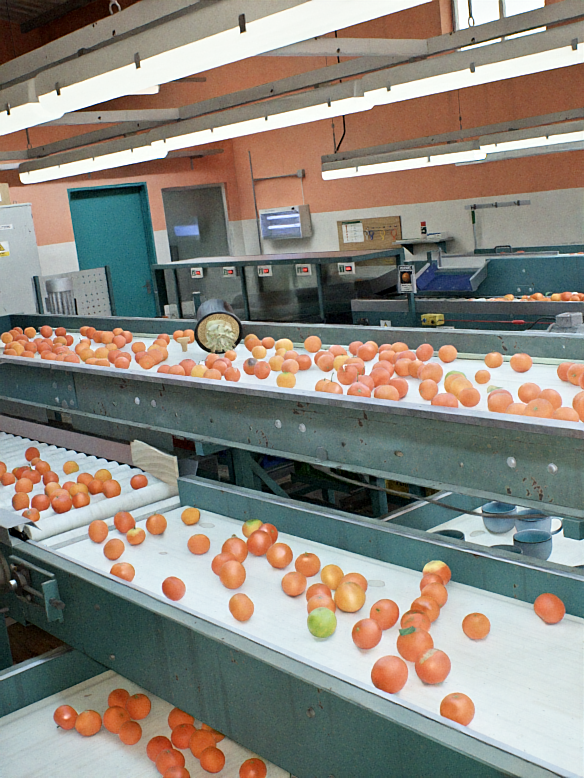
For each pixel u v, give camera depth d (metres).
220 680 1.873
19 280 9.288
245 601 1.990
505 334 2.789
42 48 2.253
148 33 1.878
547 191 8.128
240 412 2.737
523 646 1.752
